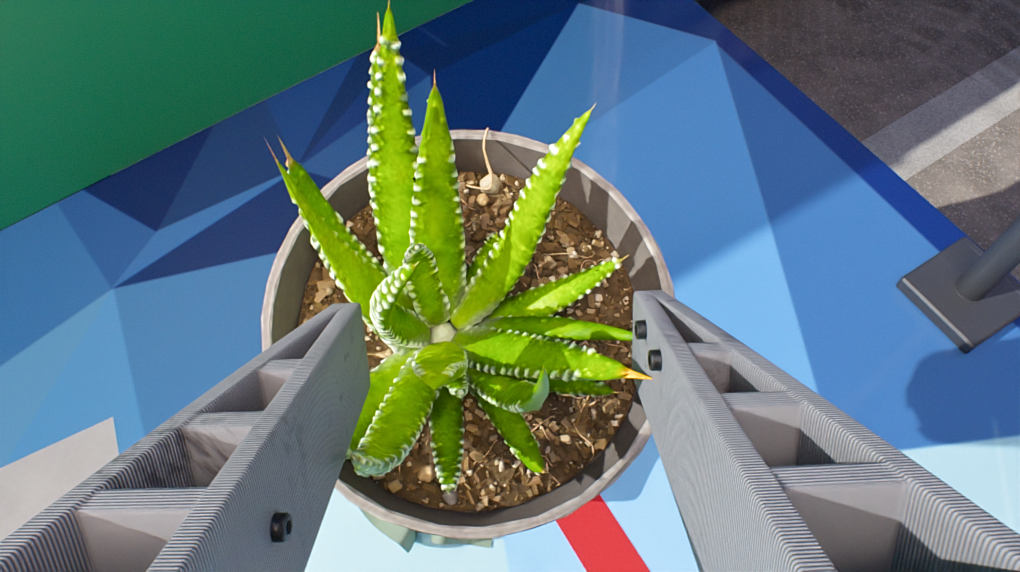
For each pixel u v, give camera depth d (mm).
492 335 133
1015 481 378
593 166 521
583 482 135
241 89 577
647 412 90
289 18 551
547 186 101
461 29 614
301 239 142
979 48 1475
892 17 1548
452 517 133
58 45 472
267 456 60
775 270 461
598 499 400
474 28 613
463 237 130
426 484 138
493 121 555
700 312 452
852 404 411
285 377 76
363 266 124
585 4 613
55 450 452
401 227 136
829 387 417
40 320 507
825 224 474
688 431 68
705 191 499
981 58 1460
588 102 554
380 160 124
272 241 519
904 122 1396
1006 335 421
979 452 388
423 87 583
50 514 50
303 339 86
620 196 147
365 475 85
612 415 144
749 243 474
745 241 475
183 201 549
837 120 1417
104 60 498
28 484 442
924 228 464
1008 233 371
